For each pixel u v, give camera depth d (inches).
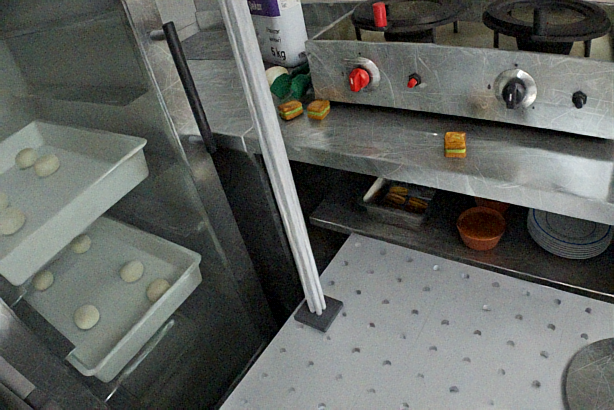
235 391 23.62
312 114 33.86
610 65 20.88
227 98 41.38
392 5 40.05
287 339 25.88
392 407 21.03
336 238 52.90
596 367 18.99
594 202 20.99
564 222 32.59
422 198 40.97
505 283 25.52
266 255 46.02
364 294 27.43
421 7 38.56
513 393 19.93
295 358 24.68
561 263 31.24
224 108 39.60
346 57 30.96
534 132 26.93
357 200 42.85
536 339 21.97
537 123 25.76
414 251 29.41
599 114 22.92
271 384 23.59
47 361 25.70
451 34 34.71
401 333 24.53
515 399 19.65
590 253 30.10
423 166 26.51
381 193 41.82
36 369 25.03
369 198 39.86
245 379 24.15
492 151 26.24
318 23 54.87
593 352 19.91
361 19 31.94
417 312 25.67
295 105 34.54
